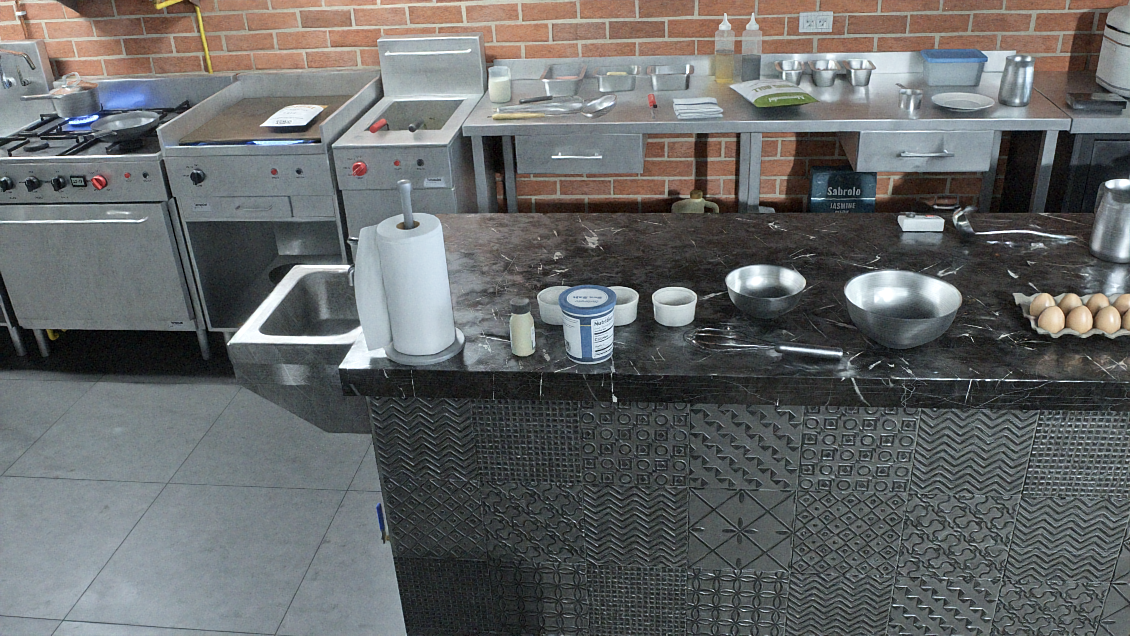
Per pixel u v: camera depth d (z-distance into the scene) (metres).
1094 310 1.695
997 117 3.054
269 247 4.134
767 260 2.043
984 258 1.999
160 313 3.602
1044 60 3.540
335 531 2.789
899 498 1.748
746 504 1.794
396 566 1.973
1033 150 3.445
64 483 3.061
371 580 2.598
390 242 1.631
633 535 1.861
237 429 3.297
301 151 3.228
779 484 1.765
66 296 3.618
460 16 3.724
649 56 3.702
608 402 1.725
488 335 1.806
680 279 1.980
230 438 3.249
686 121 3.171
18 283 3.616
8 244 3.539
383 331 1.757
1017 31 3.507
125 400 3.505
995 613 1.848
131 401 3.497
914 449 1.698
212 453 3.174
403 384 1.723
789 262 2.028
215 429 3.303
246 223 3.912
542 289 1.971
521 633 2.023
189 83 3.867
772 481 1.763
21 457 3.204
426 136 3.236
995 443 1.670
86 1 3.867
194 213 3.409
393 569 2.633
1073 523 1.729
